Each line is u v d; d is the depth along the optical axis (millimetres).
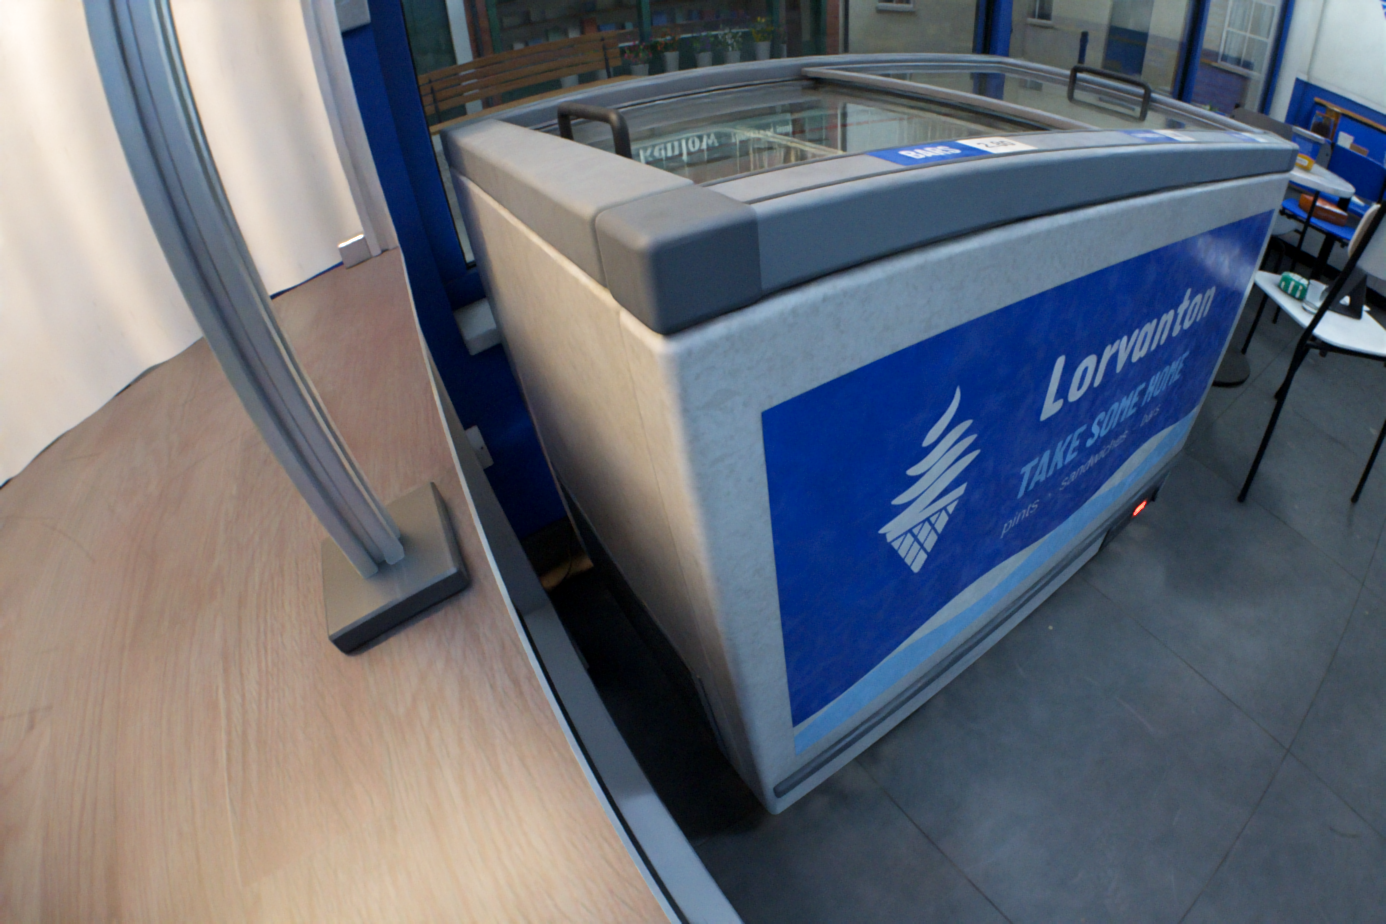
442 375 828
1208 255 643
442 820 147
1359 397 1735
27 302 223
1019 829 852
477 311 853
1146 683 1018
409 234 669
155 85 64
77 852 101
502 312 659
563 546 1189
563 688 773
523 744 166
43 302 239
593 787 162
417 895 130
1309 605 1122
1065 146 372
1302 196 1910
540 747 166
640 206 253
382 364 321
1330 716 935
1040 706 998
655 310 249
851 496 435
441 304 763
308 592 201
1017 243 381
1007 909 767
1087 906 759
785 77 763
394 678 178
